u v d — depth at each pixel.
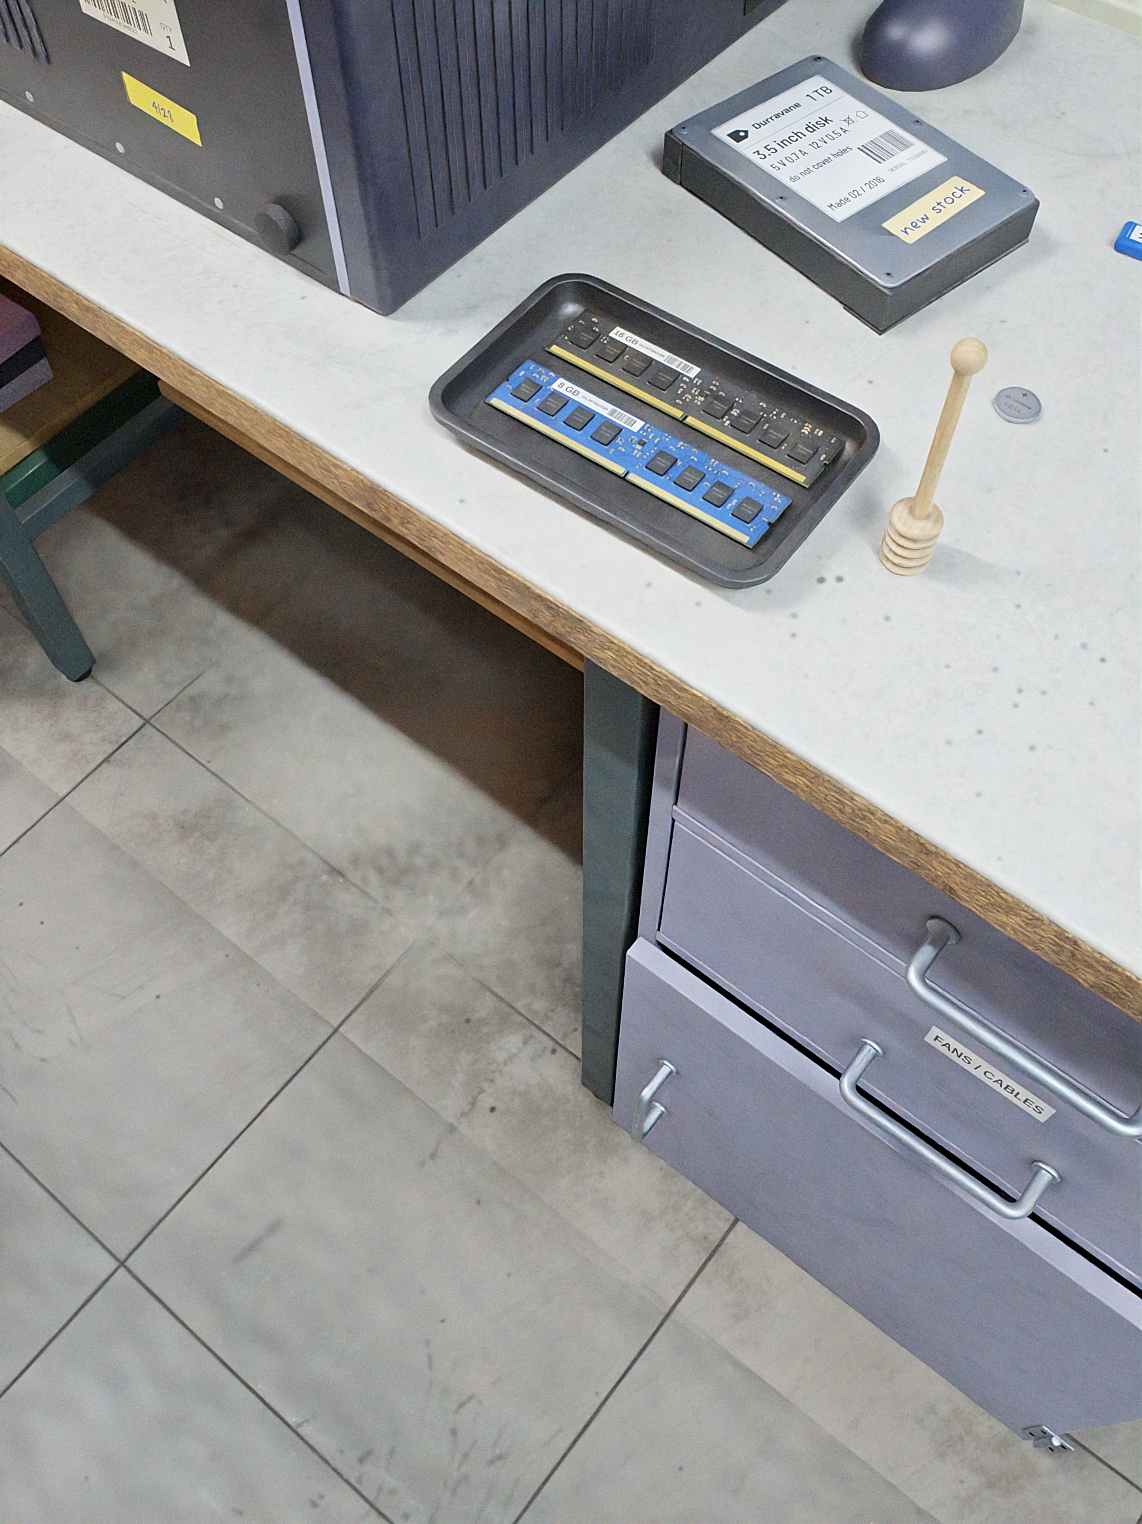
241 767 1.429
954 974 0.615
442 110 0.544
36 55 0.628
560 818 1.396
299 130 0.536
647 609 0.517
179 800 1.410
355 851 1.378
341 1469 1.094
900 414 0.567
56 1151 1.227
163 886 1.360
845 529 0.536
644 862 0.810
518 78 0.569
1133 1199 0.658
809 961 0.711
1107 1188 0.669
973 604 0.517
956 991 0.626
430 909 1.345
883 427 0.563
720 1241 1.185
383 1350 1.140
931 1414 1.110
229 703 1.470
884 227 0.589
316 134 0.530
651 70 0.649
